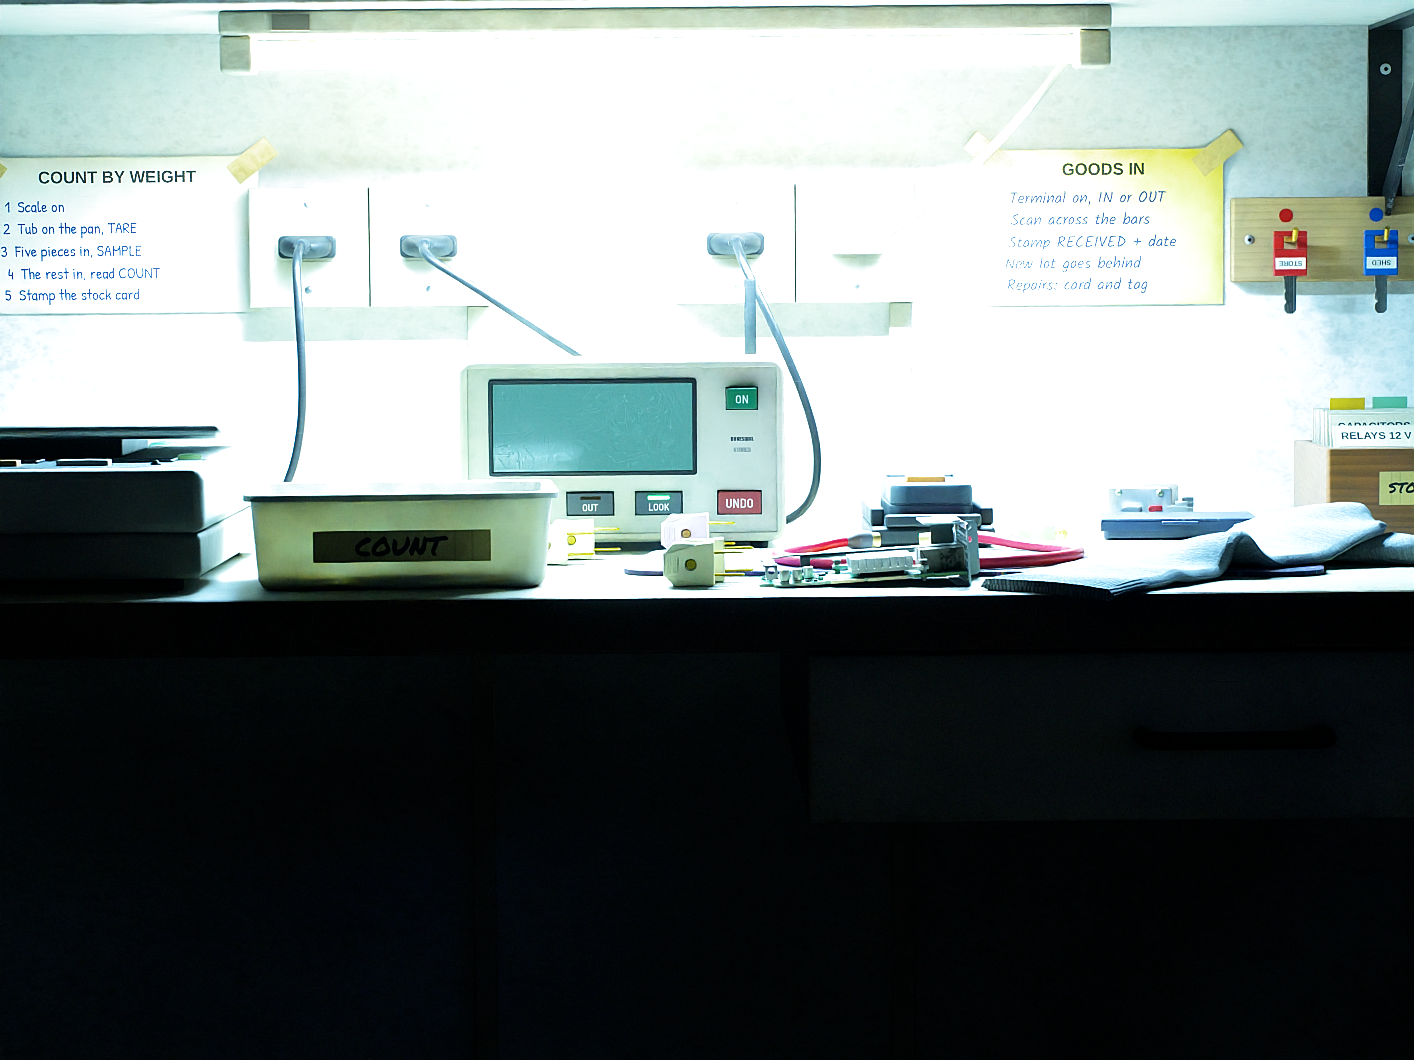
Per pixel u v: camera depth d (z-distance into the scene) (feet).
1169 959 8.649
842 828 8.623
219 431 7.105
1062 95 8.513
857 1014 8.653
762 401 7.708
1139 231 8.527
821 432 8.561
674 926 8.635
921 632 6.574
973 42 7.827
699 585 6.815
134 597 6.649
